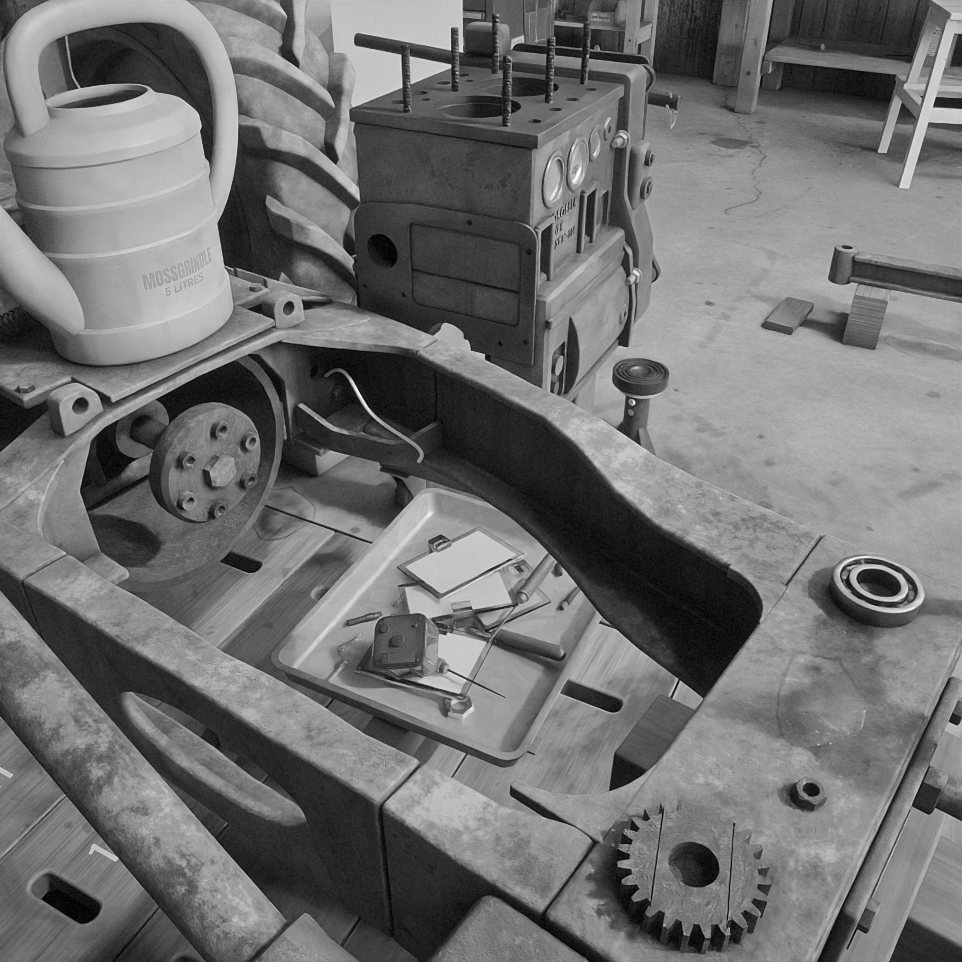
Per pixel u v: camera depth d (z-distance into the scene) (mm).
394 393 1173
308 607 1739
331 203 1667
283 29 1599
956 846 916
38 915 1244
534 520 1057
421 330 1139
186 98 1680
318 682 1283
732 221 3397
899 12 4698
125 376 898
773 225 3366
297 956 469
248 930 478
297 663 1365
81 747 505
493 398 1051
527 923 544
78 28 807
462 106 1074
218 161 988
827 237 3273
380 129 1023
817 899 550
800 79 5079
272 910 495
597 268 1150
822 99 4909
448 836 581
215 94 959
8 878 1288
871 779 620
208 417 973
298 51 1575
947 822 1362
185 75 1619
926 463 2125
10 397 881
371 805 596
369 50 3116
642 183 1194
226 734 667
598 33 5456
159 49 1632
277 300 1004
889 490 2039
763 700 676
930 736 673
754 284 2938
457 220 1034
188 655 687
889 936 715
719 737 649
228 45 1518
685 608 980
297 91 1586
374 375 1181
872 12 4753
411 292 1116
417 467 1851
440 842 578
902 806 625
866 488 2046
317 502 2003
